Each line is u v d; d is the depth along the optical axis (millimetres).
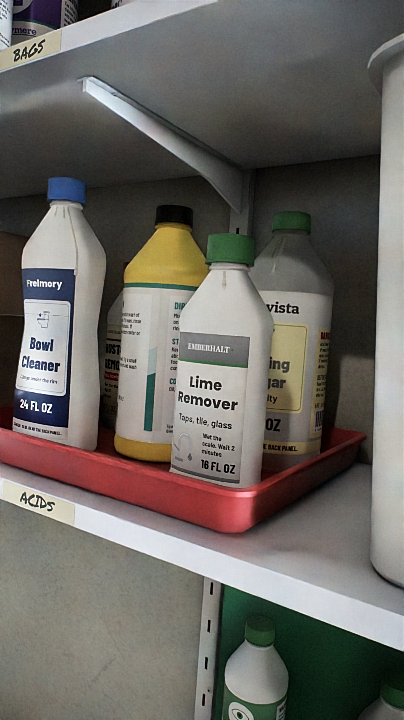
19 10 562
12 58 410
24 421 504
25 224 877
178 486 349
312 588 281
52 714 859
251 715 557
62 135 556
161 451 486
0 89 451
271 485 345
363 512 403
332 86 404
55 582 850
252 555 313
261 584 298
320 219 596
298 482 402
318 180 597
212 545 323
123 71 403
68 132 545
